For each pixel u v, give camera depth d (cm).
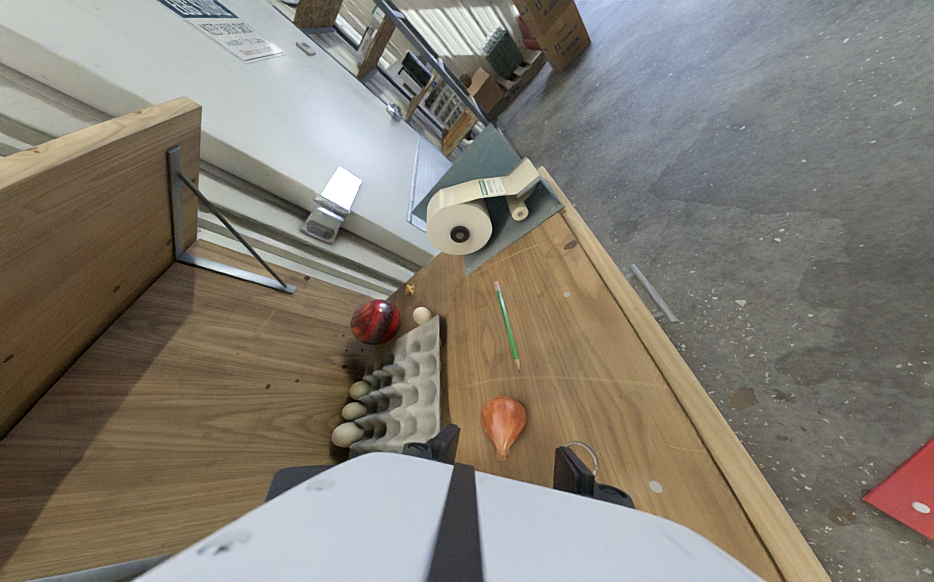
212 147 53.3
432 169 139.2
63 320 25.7
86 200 21.6
